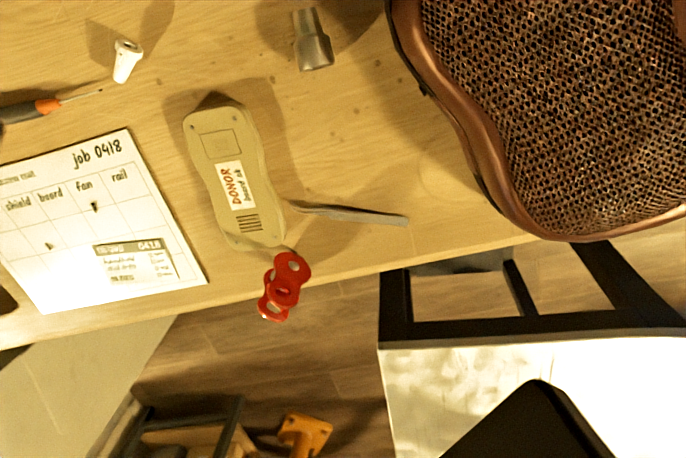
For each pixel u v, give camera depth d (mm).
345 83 355
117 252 469
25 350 803
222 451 1713
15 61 380
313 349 1773
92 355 991
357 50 342
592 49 242
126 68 350
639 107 253
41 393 846
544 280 1474
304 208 415
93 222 455
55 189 439
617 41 239
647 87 248
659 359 481
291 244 442
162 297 501
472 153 335
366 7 326
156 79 373
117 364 1094
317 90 361
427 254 428
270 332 1754
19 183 441
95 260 481
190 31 349
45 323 549
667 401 510
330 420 1989
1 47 376
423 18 255
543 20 239
